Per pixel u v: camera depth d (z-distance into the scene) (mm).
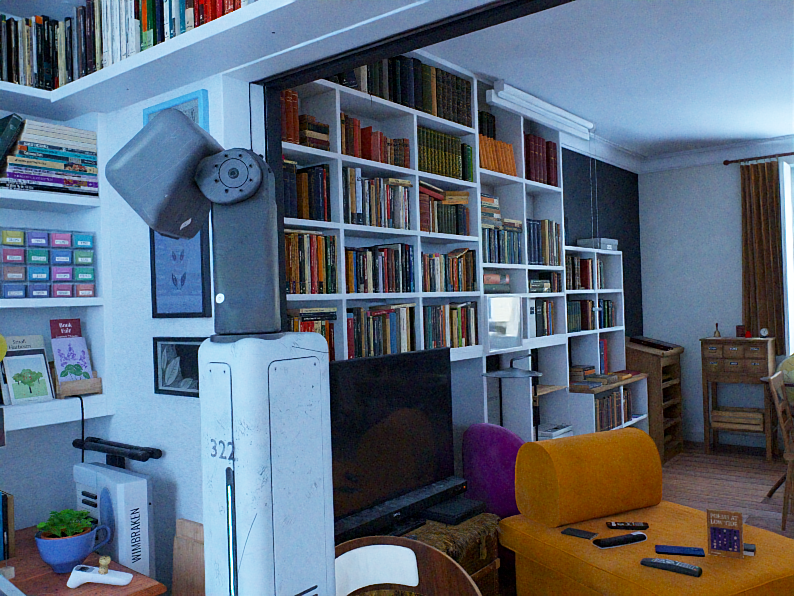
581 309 5358
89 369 2246
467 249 3994
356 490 2720
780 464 5632
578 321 5176
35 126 2094
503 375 3767
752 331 6204
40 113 2272
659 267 6803
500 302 4216
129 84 1977
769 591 2348
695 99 4787
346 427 2684
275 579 617
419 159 3655
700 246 6566
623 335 5866
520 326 4408
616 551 2634
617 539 2692
